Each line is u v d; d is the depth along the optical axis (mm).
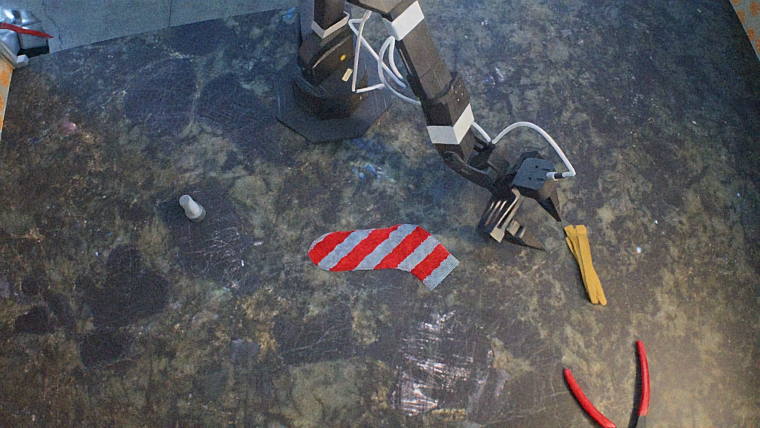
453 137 720
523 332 835
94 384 807
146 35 1031
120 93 986
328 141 942
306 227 895
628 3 1055
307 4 982
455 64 998
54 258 877
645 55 1010
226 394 805
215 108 971
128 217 902
